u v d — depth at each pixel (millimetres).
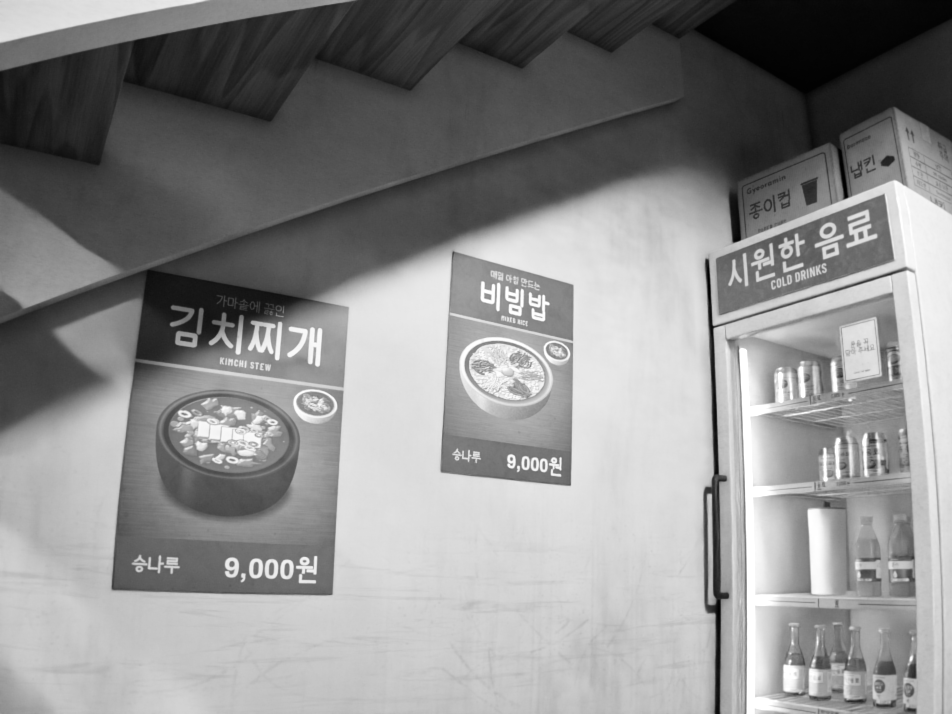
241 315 1512
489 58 1925
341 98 1675
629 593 1890
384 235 1719
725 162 2433
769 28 2456
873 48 2491
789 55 2588
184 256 1476
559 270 1967
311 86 1641
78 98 1151
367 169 1676
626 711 1820
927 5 2234
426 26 1540
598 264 2042
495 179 1915
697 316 2211
